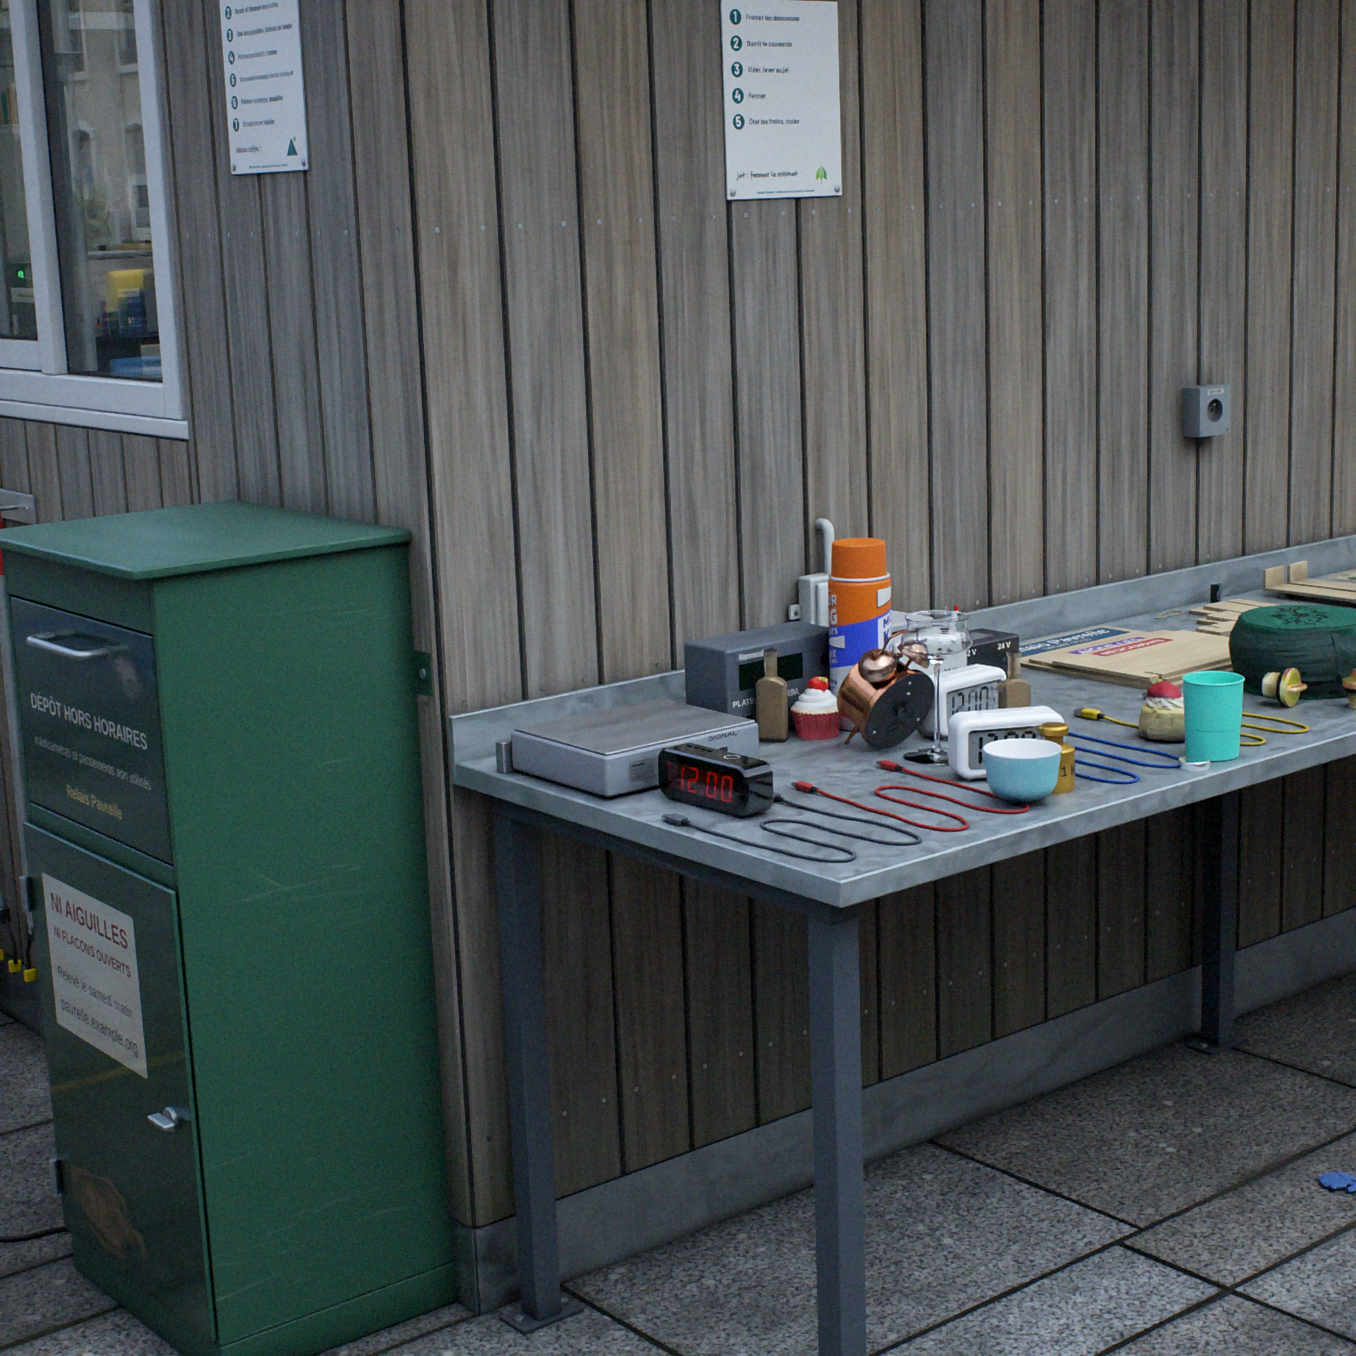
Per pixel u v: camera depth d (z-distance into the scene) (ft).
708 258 10.144
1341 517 13.372
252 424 10.489
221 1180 9.453
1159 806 8.799
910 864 7.977
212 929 9.263
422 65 9.097
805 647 9.925
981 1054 12.050
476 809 9.777
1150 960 12.826
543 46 9.443
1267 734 9.567
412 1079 9.990
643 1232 10.728
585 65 9.587
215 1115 9.392
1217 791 9.015
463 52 9.207
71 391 12.043
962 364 11.231
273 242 10.074
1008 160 11.234
